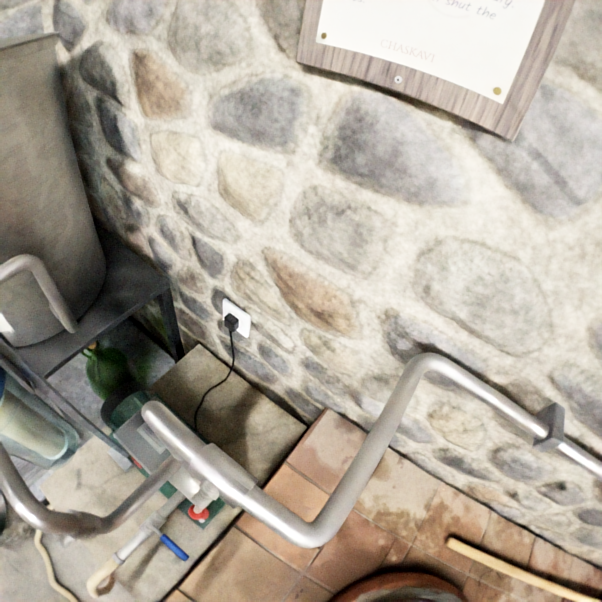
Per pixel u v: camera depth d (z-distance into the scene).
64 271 0.592
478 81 0.222
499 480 0.553
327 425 0.717
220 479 0.253
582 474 0.398
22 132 0.370
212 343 1.014
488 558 0.493
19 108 0.343
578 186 0.225
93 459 0.711
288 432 0.881
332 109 0.352
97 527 0.288
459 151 0.294
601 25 0.131
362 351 0.587
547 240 0.284
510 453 0.485
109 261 0.841
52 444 0.420
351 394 0.694
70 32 0.516
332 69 0.296
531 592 0.443
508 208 0.295
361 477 0.276
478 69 0.215
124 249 0.883
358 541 0.541
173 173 0.595
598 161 0.201
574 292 0.290
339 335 0.598
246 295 0.693
